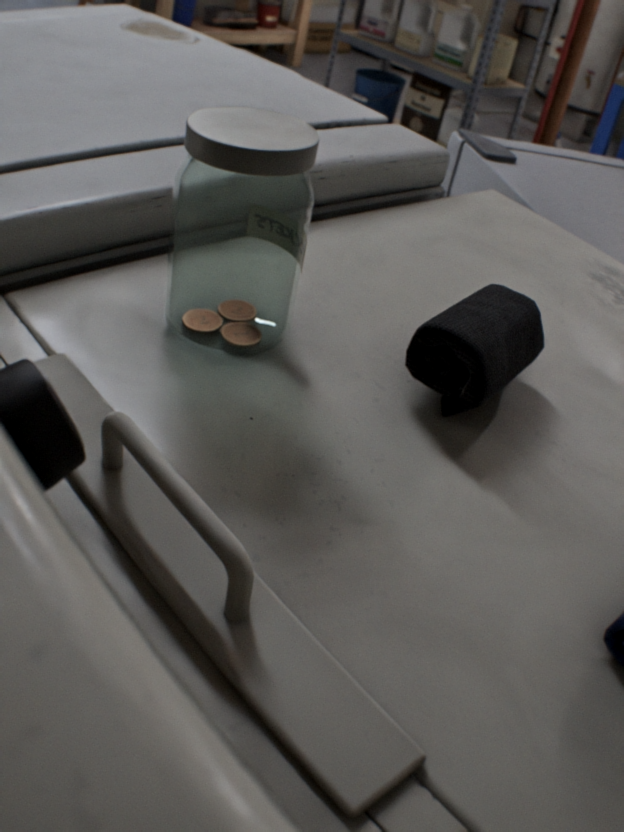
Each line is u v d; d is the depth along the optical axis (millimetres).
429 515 363
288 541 334
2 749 72
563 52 2719
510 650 308
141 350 422
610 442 440
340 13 3259
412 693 283
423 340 411
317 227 592
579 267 636
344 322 486
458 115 3105
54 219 456
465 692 288
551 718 284
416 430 413
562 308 566
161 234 525
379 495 368
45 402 213
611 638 309
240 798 76
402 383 445
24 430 208
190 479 352
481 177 1018
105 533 316
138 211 497
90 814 69
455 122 3134
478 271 586
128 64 741
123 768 74
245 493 352
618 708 292
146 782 73
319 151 617
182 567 303
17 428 207
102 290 464
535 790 257
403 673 290
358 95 3438
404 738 261
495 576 340
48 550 96
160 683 86
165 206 510
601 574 352
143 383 400
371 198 662
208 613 288
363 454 389
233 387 412
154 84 693
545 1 2809
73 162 519
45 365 386
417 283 549
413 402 433
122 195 488
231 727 258
